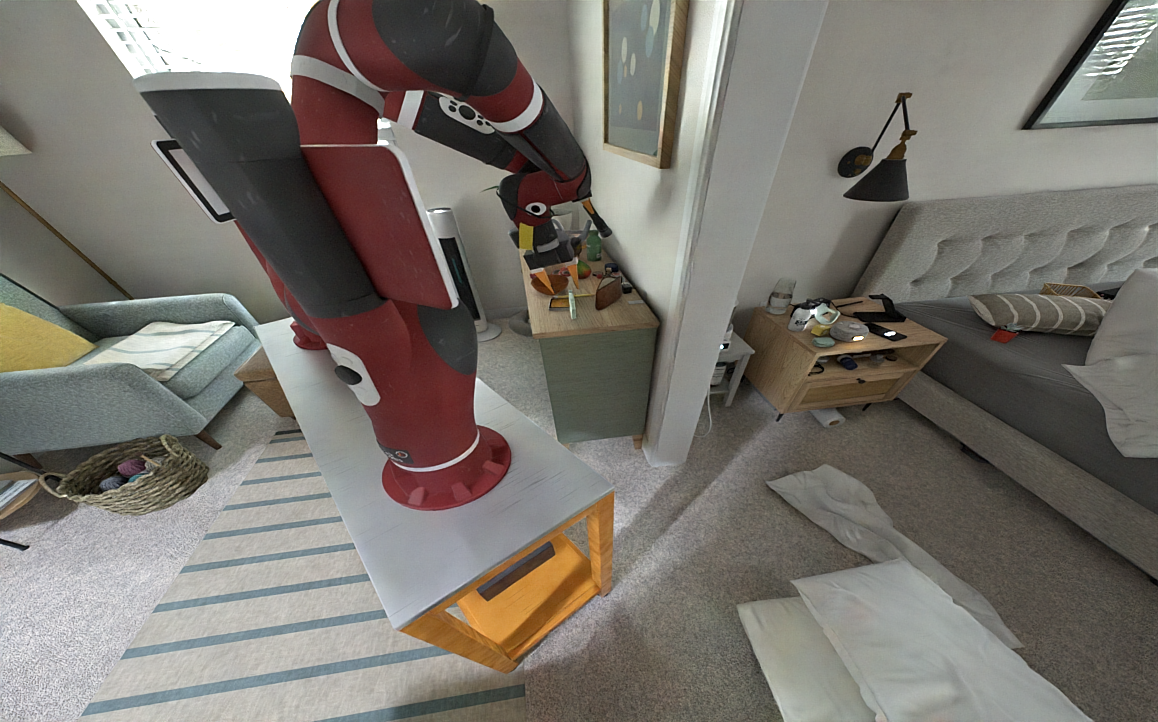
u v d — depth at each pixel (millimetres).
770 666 906
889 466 1488
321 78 449
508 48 442
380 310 395
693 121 725
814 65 1159
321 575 1208
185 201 1895
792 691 852
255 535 1334
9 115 1577
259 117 262
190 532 1358
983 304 1573
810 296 1862
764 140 669
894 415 1724
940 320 1615
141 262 2080
